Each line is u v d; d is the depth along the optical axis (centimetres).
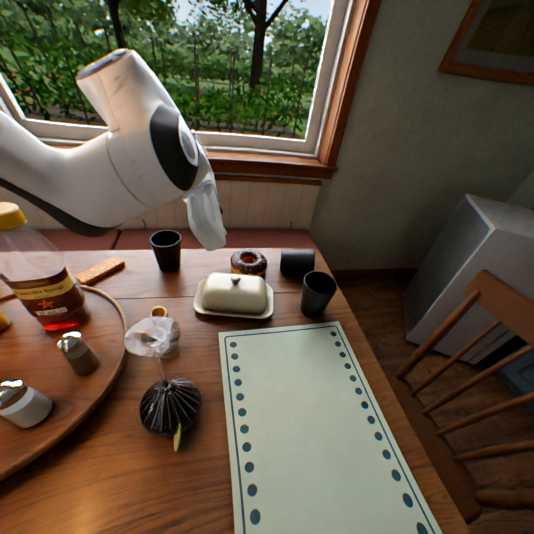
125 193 24.7
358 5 94.9
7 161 19.3
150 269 66.3
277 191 135.9
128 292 59.1
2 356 39.6
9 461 30.4
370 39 98.2
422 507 34.4
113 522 29.9
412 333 147.8
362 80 107.6
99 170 23.3
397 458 38.5
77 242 117.3
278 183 132.9
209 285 56.4
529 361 120.6
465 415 120.6
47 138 109.4
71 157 23.9
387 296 185.0
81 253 67.4
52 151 23.9
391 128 124.6
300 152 139.0
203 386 44.7
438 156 140.1
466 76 112.9
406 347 150.1
